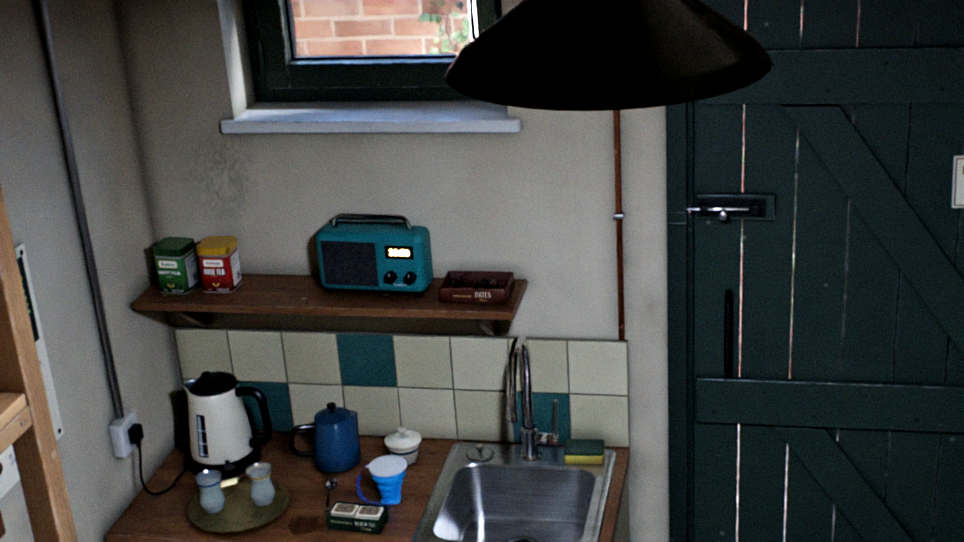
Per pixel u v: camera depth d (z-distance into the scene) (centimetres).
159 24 304.8
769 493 331.5
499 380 323.3
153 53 308.0
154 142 317.1
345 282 307.6
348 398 333.9
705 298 314.0
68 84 285.3
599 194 300.3
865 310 307.4
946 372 309.8
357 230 304.5
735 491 333.2
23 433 190.5
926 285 300.2
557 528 318.7
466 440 332.2
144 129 316.2
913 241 296.7
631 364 315.8
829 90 286.9
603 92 120.9
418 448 322.4
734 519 336.5
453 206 308.5
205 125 312.7
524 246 309.1
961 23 278.0
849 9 281.3
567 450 317.8
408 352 325.2
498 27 132.1
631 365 315.9
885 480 325.6
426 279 304.2
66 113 280.7
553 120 295.5
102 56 299.7
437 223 311.1
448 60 308.6
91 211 296.3
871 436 319.9
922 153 290.4
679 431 319.1
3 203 180.4
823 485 325.5
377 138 305.5
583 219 303.5
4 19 260.7
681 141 290.5
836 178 294.4
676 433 319.5
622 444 323.7
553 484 318.6
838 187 297.1
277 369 334.6
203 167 317.2
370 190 311.0
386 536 295.0
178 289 315.9
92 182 296.4
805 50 284.6
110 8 302.9
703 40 125.7
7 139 262.7
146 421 325.3
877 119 289.4
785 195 300.2
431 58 311.5
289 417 339.6
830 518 331.0
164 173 319.9
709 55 124.5
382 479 302.7
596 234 304.4
